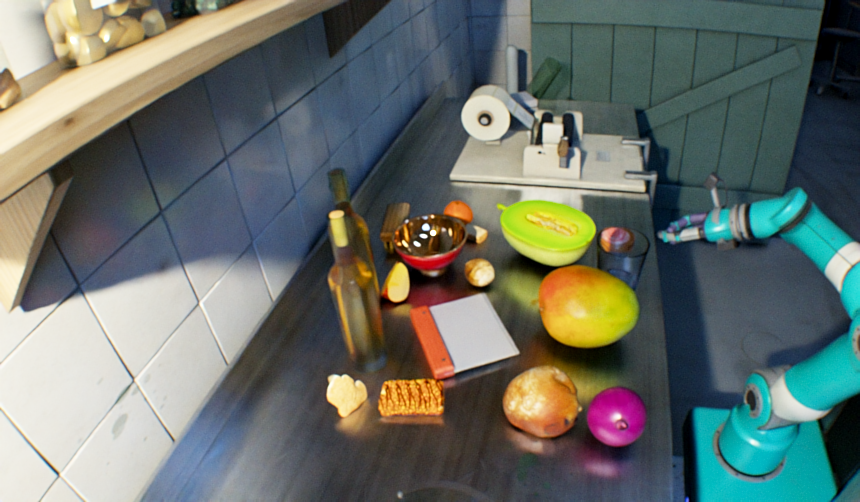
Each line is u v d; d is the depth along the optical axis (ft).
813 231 2.047
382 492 2.038
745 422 2.549
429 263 3.018
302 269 3.052
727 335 6.005
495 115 4.040
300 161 3.148
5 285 1.263
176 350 2.222
